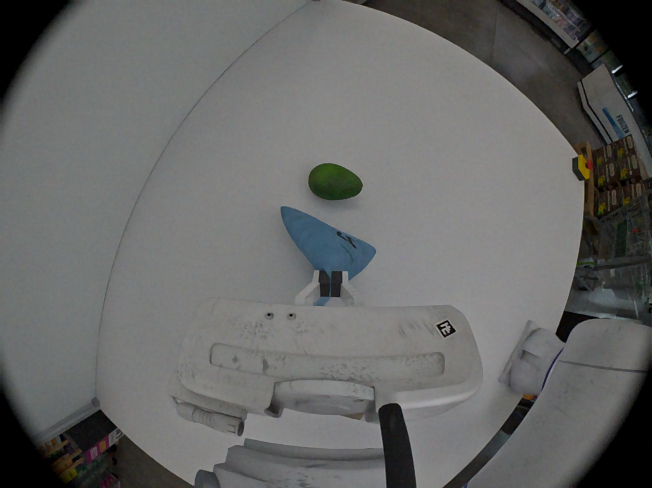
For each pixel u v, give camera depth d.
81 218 0.281
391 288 0.408
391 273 0.409
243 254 0.418
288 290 0.412
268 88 0.441
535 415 0.056
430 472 0.368
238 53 0.439
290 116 0.434
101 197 0.318
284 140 0.430
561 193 0.408
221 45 0.371
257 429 0.393
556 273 0.395
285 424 0.394
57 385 0.226
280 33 0.456
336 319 0.133
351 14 0.458
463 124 0.425
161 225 0.427
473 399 0.384
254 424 0.394
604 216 0.786
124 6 0.107
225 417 0.088
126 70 0.213
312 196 0.421
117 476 1.029
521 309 0.394
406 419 0.097
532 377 0.297
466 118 0.426
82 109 0.177
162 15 0.185
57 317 0.251
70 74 0.113
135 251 0.425
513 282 0.400
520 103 0.428
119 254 0.426
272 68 0.445
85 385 0.351
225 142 0.434
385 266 0.410
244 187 0.426
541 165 0.415
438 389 0.081
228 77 0.447
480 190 0.415
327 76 0.439
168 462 0.383
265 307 0.141
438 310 0.133
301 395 0.088
